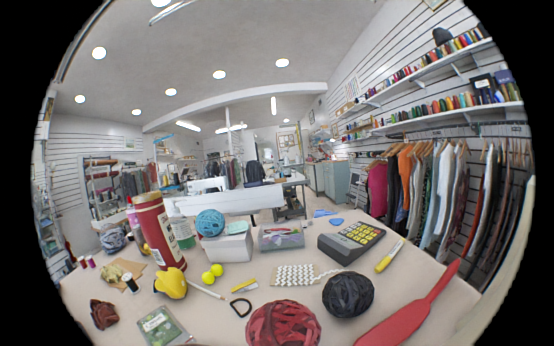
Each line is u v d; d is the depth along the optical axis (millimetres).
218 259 308
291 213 1828
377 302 139
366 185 1520
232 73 2067
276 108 4488
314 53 1752
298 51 1696
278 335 82
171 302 154
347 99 2199
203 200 1021
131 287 131
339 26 1062
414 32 424
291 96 3618
